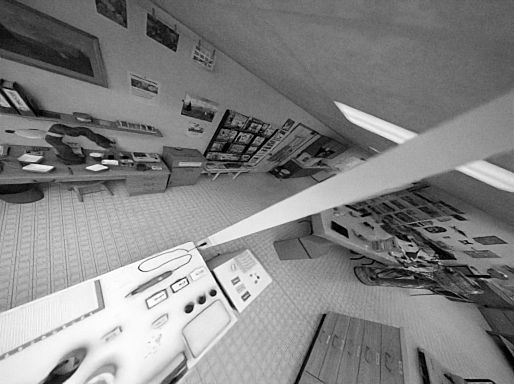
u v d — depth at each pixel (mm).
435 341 2094
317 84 661
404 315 2236
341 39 296
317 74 548
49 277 1060
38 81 880
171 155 1677
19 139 1124
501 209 1519
